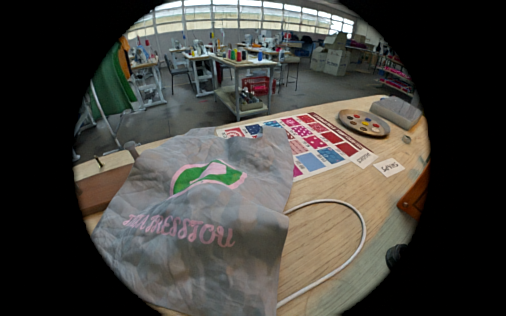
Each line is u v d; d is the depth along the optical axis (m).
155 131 2.087
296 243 0.180
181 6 5.017
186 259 0.128
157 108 2.699
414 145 0.341
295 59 3.019
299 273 0.155
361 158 0.298
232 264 0.128
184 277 0.127
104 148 1.795
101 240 0.158
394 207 0.211
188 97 3.090
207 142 0.305
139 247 0.136
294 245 0.178
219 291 0.123
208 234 0.127
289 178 0.249
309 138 0.350
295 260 0.165
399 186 0.242
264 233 0.124
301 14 6.876
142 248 0.134
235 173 0.212
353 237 0.182
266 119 0.419
